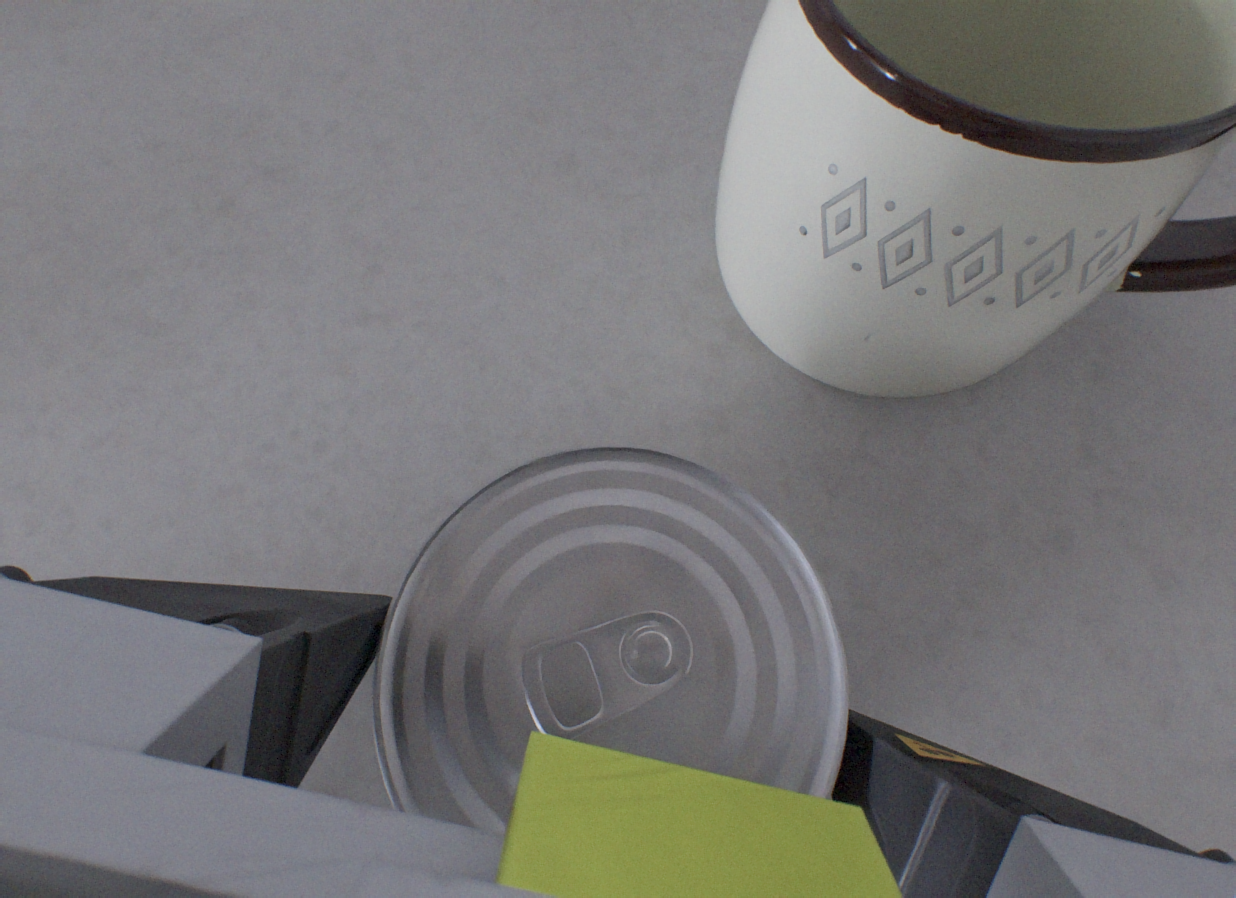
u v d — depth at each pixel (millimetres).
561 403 181
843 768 126
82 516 173
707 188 205
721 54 224
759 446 176
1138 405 179
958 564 165
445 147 212
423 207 204
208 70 225
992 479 172
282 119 217
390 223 203
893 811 105
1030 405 179
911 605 162
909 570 165
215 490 175
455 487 174
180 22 233
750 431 178
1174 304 189
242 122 217
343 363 187
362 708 156
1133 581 163
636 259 197
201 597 95
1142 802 147
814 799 55
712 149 210
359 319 191
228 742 73
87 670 63
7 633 65
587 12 232
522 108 217
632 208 203
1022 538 167
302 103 220
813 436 177
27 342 191
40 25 234
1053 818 88
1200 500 169
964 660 157
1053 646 158
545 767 50
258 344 189
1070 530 167
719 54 224
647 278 194
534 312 191
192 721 63
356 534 170
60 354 189
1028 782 108
